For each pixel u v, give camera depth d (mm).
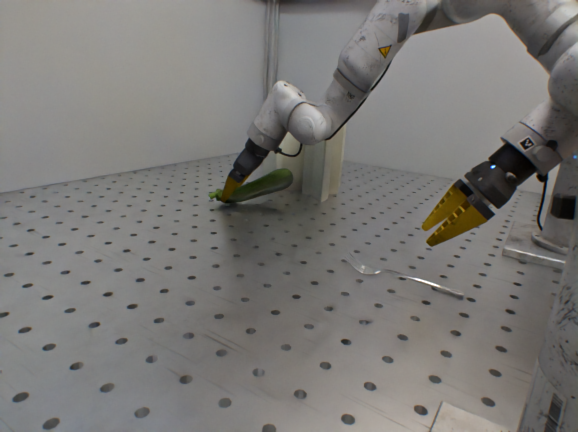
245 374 410
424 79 1338
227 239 745
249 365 423
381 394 394
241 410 365
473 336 497
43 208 849
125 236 731
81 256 644
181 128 1333
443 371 432
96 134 1092
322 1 1466
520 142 520
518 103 1211
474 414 378
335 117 854
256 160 870
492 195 518
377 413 371
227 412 362
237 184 869
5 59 884
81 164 1075
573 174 710
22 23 896
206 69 1369
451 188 644
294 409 370
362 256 707
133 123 1179
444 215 625
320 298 561
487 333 505
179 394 380
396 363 440
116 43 1084
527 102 1198
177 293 552
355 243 763
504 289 620
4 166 926
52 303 513
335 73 818
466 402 392
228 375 407
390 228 855
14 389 375
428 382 415
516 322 533
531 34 659
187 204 931
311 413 367
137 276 592
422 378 420
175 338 459
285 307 534
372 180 1282
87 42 1021
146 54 1166
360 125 1496
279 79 1639
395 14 683
